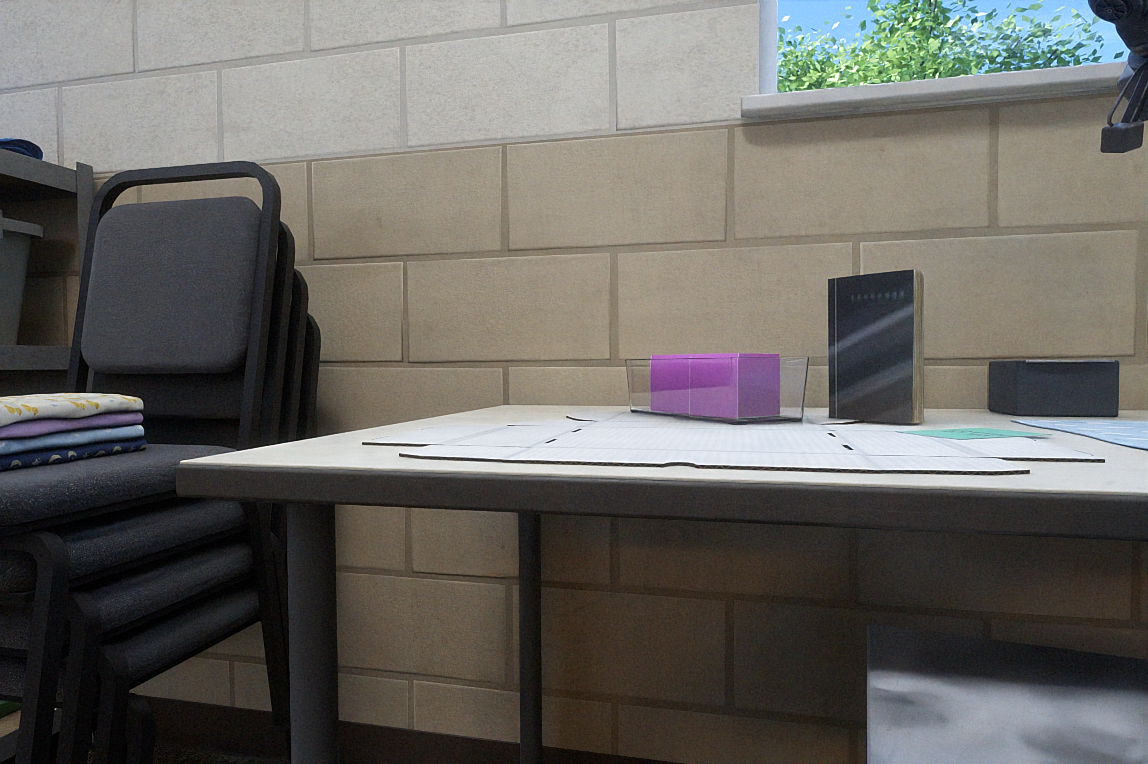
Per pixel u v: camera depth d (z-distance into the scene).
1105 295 1.053
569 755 1.269
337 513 1.368
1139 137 0.634
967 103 1.089
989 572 1.102
